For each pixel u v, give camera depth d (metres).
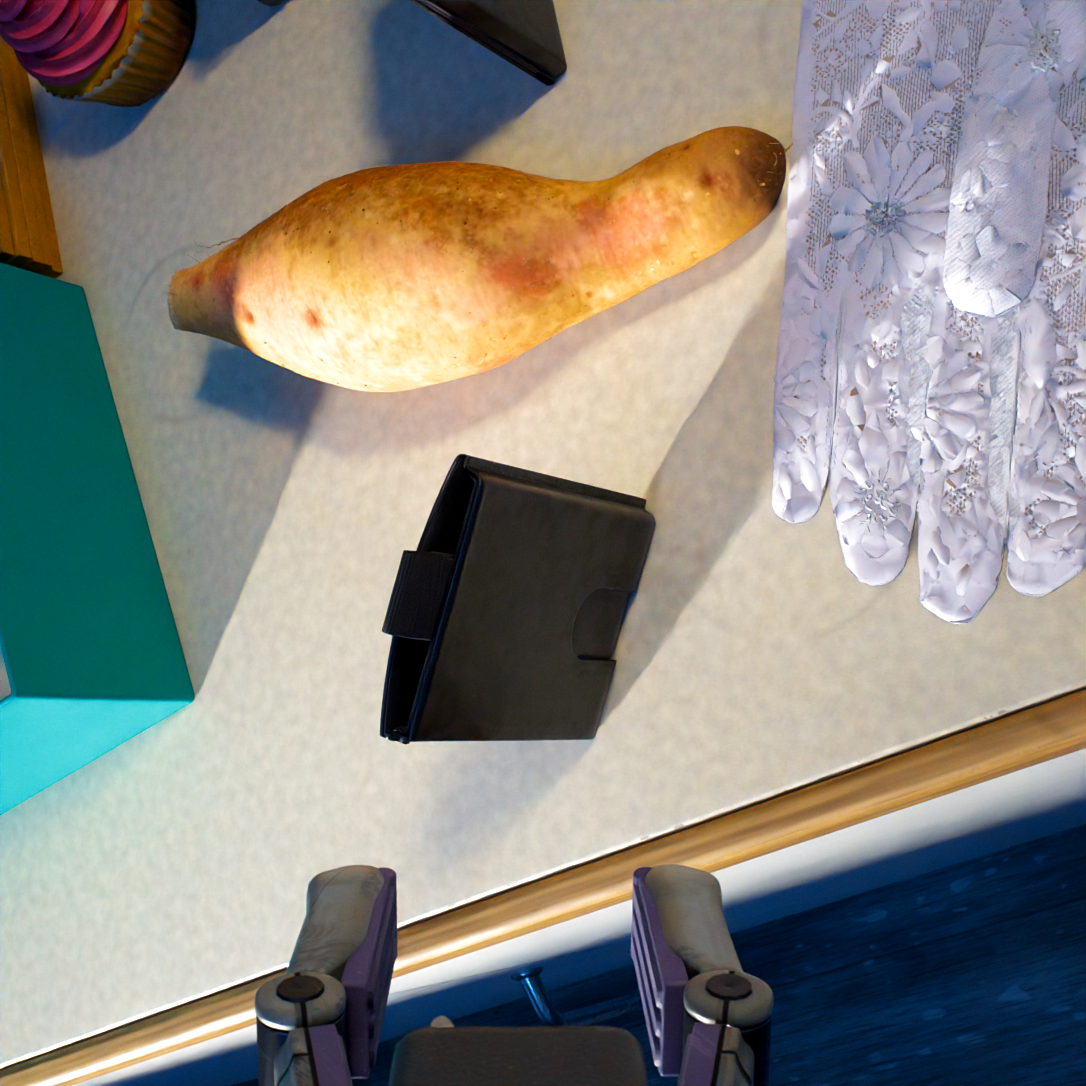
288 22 0.551
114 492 0.556
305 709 0.515
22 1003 0.574
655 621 0.448
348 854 0.500
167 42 0.565
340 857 0.501
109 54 0.554
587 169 0.476
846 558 0.417
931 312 0.410
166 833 0.543
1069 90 0.396
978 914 1.305
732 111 0.451
